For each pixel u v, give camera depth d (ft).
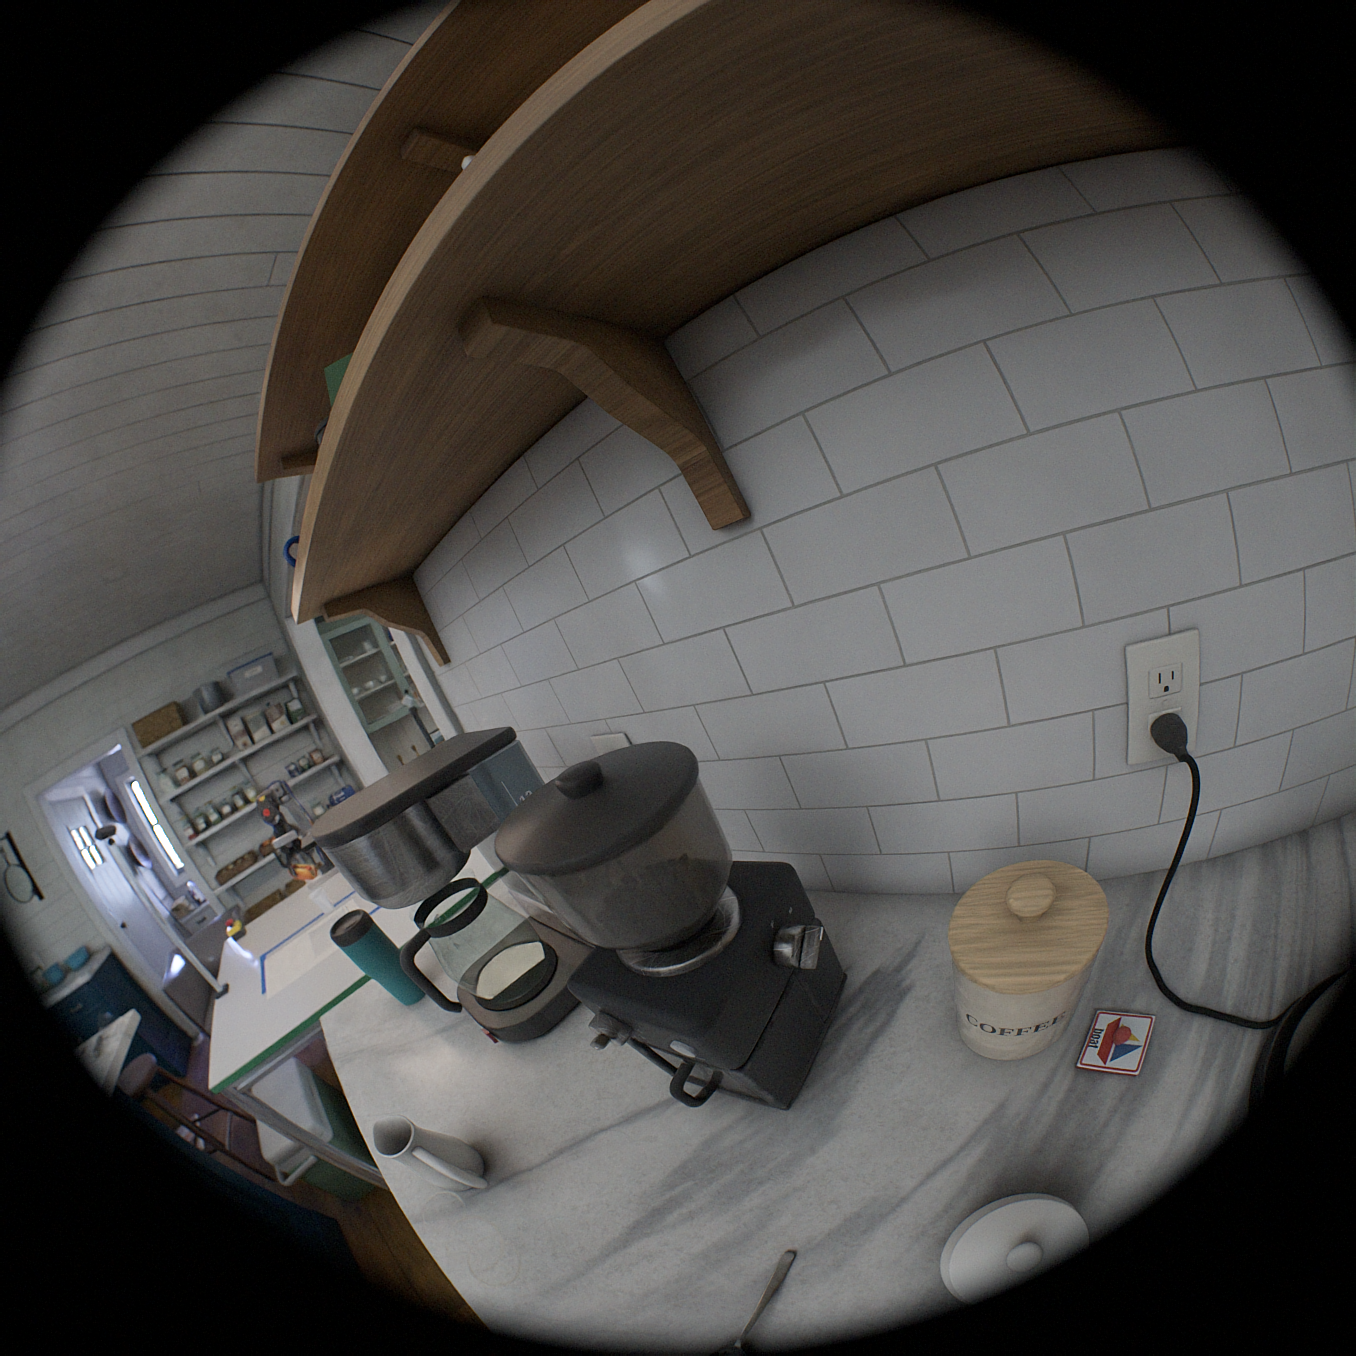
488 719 2.525
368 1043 1.207
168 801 4.599
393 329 0.565
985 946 0.631
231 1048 1.088
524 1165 0.626
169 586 4.762
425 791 1.251
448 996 1.561
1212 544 0.524
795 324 0.876
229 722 6.346
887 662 1.137
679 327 1.038
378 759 7.911
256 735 6.661
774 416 1.021
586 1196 0.513
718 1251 0.302
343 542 1.406
